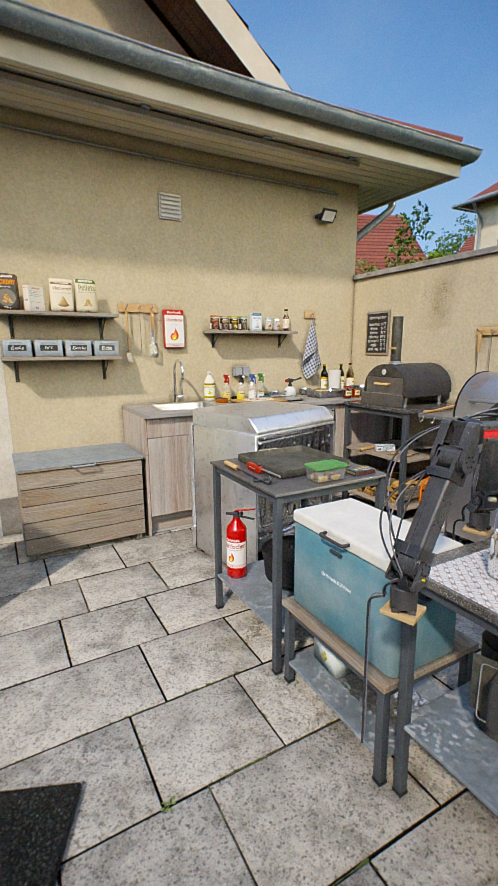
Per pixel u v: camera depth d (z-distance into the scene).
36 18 2.379
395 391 3.536
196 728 1.684
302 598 1.790
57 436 3.479
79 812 1.396
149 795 1.443
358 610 1.502
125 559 3.016
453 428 1.093
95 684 1.907
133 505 3.252
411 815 1.380
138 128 3.252
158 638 2.205
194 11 3.208
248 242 3.949
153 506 3.336
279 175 3.979
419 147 3.792
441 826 1.351
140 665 2.015
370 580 1.435
